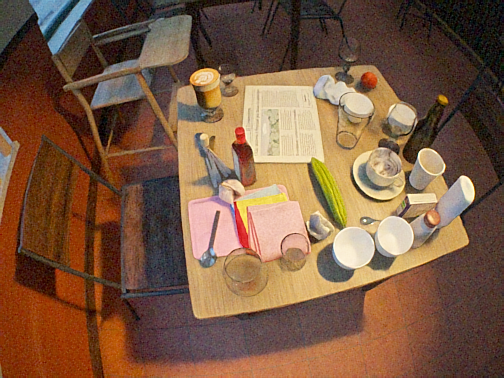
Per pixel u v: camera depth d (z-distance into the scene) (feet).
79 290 3.775
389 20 8.460
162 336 3.883
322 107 2.762
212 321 4.019
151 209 3.334
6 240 2.344
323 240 2.088
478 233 4.417
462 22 6.951
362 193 2.269
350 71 3.059
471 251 4.254
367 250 1.909
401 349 3.557
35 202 2.121
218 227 2.161
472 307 3.698
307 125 2.620
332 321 3.935
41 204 2.194
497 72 6.174
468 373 3.027
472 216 4.615
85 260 4.208
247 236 2.063
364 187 2.243
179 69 7.034
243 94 2.889
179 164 2.481
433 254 1.955
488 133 2.713
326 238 2.094
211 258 2.032
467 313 3.661
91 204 4.889
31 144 3.169
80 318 3.520
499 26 5.273
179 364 3.649
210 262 2.008
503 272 3.908
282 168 2.418
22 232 1.850
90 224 4.696
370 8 8.922
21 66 2.819
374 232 2.093
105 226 4.868
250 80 3.000
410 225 1.973
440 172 2.021
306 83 2.951
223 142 2.580
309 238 2.102
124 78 4.191
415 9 9.307
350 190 2.288
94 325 3.821
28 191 2.064
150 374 3.534
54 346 2.595
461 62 7.329
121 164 5.563
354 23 8.168
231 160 2.478
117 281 4.341
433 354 3.403
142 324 3.974
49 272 3.108
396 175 2.083
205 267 2.019
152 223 3.241
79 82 3.291
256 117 2.690
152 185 3.503
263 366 3.630
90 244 4.529
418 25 8.456
